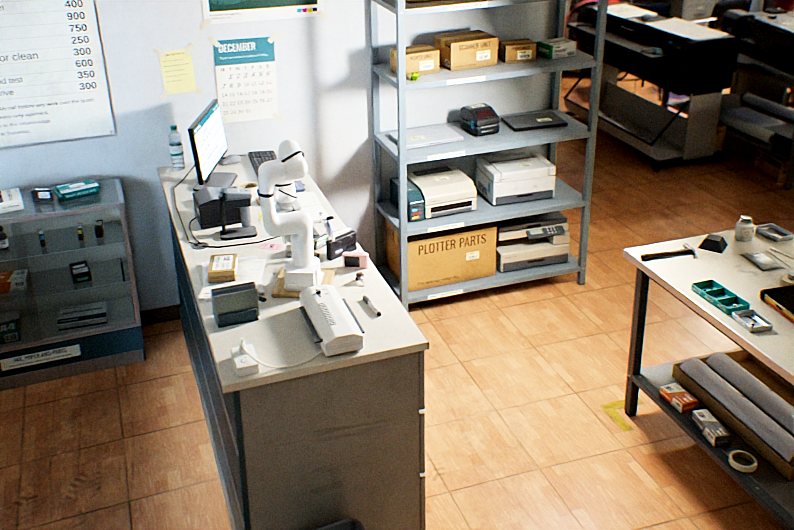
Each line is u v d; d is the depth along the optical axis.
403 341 2.996
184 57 4.387
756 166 6.590
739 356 4.031
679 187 6.368
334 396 2.963
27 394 4.332
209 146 4.174
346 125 4.794
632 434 3.947
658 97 8.246
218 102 4.360
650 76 6.688
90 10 4.176
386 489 3.180
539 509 3.550
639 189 6.352
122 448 3.947
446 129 4.795
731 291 3.457
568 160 6.889
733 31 6.809
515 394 4.211
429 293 4.839
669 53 6.412
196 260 3.569
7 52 4.135
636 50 6.518
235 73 4.493
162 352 4.610
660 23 6.787
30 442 4.013
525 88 5.058
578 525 3.475
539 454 3.834
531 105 5.112
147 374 4.439
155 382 4.376
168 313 4.866
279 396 2.894
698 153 6.681
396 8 4.185
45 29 4.148
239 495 3.077
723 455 3.497
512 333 4.684
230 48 4.442
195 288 3.363
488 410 4.106
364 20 4.610
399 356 2.987
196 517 3.559
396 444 3.121
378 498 3.183
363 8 4.585
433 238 4.780
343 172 4.892
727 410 3.641
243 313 3.113
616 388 4.244
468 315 4.854
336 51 4.623
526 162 4.955
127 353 4.501
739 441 3.569
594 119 4.739
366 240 5.098
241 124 4.608
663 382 3.914
